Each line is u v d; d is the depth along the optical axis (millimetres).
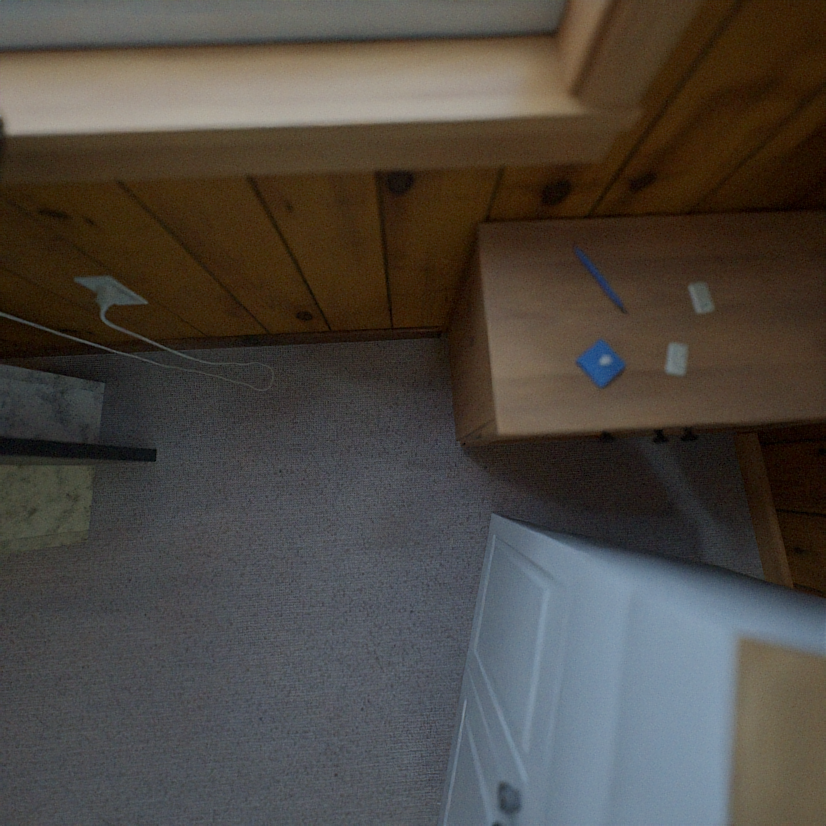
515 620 679
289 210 572
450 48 428
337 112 409
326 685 933
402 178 522
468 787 727
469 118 412
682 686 301
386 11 407
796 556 925
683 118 453
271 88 414
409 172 512
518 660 627
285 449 1048
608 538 1011
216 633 953
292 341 1081
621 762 348
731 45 375
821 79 415
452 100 414
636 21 339
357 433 1059
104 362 1091
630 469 1049
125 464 1034
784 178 563
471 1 404
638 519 1022
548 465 1048
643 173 537
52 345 1035
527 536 713
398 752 907
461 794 757
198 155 452
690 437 738
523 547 721
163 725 912
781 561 952
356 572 986
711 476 1048
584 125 428
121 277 734
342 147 452
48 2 388
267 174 502
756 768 236
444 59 425
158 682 930
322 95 413
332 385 1086
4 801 877
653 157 509
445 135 431
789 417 553
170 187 514
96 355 1095
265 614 963
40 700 919
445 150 465
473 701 813
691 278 596
